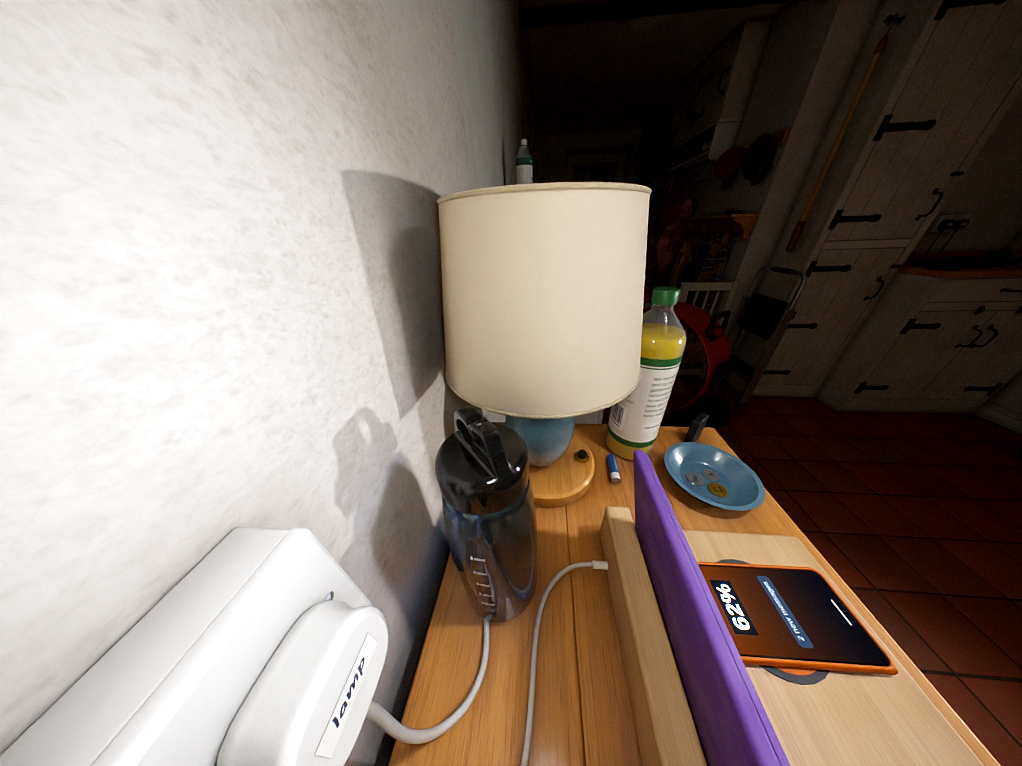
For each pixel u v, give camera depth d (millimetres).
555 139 3165
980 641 785
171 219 93
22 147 66
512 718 211
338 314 169
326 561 118
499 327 204
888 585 911
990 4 973
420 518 287
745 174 1574
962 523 1086
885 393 1645
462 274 206
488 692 223
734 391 1983
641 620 214
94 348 77
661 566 194
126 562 83
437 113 320
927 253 1562
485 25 569
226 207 109
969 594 882
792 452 1445
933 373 1554
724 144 1795
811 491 1237
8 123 64
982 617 831
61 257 72
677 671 190
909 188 1258
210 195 103
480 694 222
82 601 75
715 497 368
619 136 3107
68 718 68
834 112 1324
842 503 1180
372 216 201
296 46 138
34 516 68
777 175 1471
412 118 260
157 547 90
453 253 207
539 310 192
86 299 76
